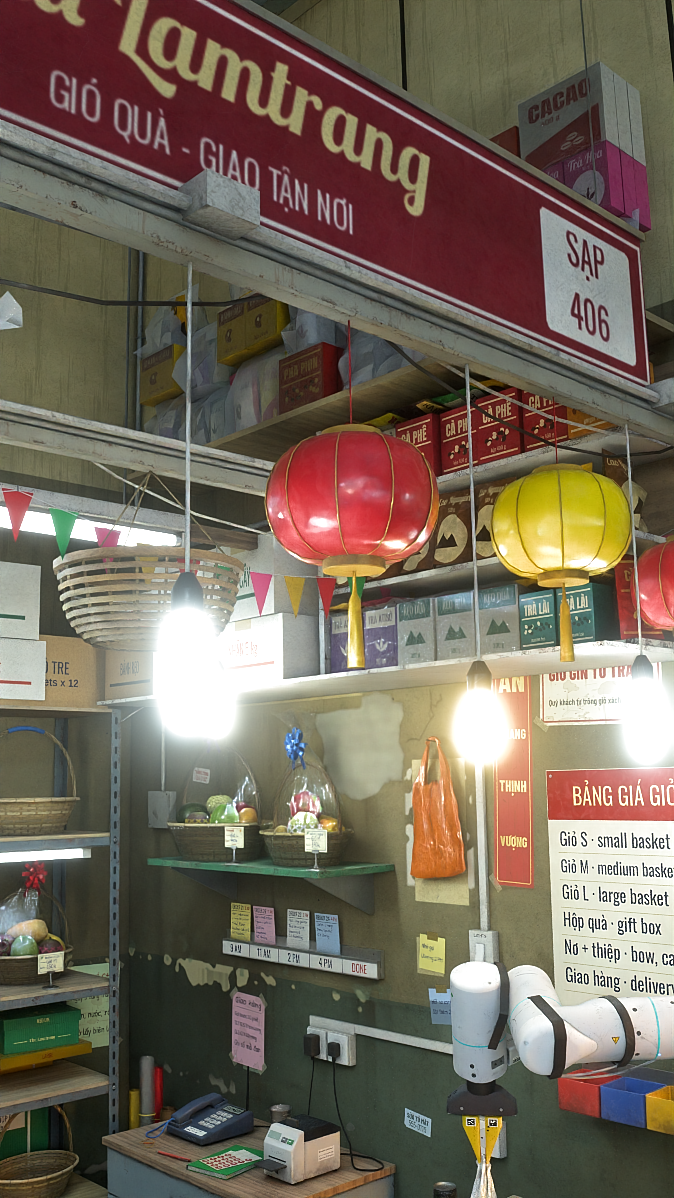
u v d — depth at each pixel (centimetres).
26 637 355.5
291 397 330.3
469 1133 199.2
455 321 185.7
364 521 152.3
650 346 271.7
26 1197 339.5
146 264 454.0
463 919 297.1
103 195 138.0
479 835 294.2
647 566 226.5
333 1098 325.9
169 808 397.3
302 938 341.0
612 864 264.1
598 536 189.2
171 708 136.9
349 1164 304.7
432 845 303.7
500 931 287.5
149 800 406.1
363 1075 317.9
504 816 290.1
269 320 342.5
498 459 267.3
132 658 358.0
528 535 191.0
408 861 313.7
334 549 156.4
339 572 163.4
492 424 269.4
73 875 401.6
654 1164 247.9
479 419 272.6
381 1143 310.0
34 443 227.6
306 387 325.7
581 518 188.1
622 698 267.5
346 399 306.5
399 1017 310.0
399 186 181.1
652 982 252.9
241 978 362.7
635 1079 253.4
